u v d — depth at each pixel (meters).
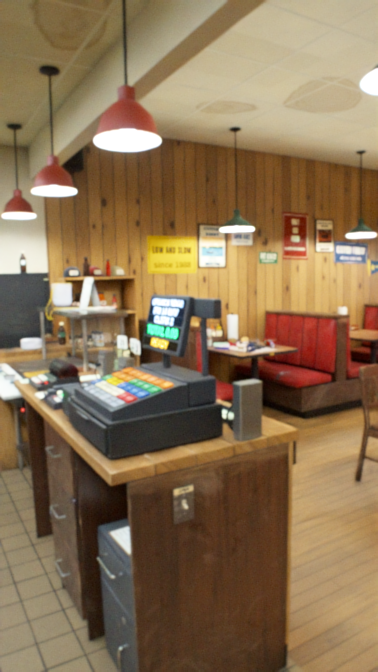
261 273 5.881
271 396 5.275
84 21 2.239
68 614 2.082
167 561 1.437
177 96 3.894
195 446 1.513
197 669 1.541
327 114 4.391
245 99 3.995
